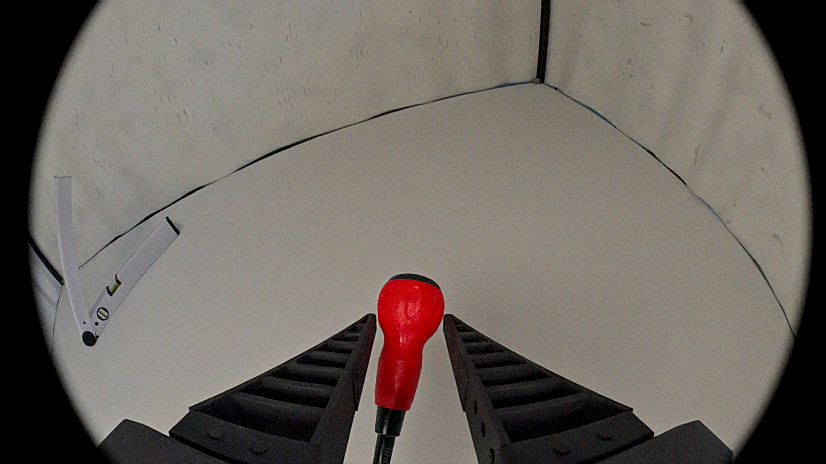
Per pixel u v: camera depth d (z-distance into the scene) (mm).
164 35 336
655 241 406
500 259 419
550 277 391
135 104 393
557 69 773
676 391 238
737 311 276
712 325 280
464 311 372
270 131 640
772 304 244
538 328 344
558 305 361
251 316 380
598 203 475
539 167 549
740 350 229
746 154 303
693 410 208
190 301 397
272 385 78
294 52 530
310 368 92
